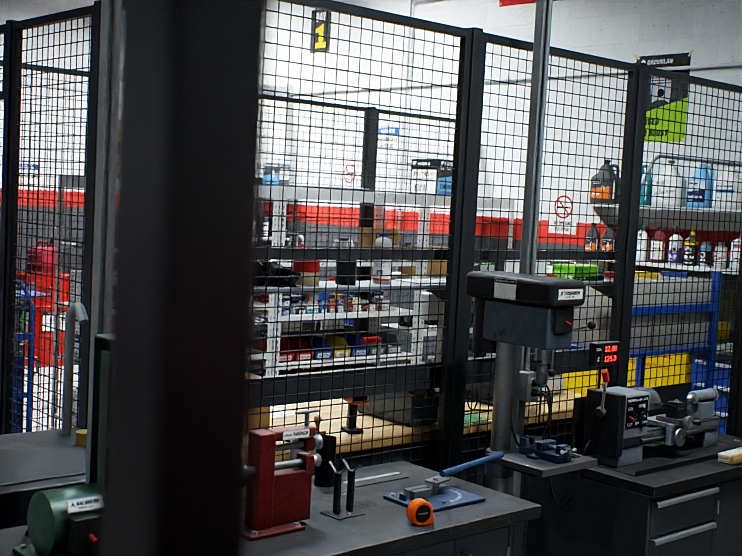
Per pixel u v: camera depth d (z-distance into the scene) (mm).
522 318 3657
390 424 3883
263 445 2785
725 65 6713
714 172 6806
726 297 6751
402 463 3647
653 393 4429
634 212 4725
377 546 2788
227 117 360
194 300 357
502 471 3787
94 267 2870
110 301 376
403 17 3723
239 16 359
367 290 3751
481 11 8301
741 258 5424
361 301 7385
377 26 9214
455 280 4017
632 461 4044
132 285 364
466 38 3940
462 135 3972
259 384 3565
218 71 356
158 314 352
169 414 355
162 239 349
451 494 3249
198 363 361
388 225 9132
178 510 361
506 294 3677
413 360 7403
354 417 4004
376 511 3072
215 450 368
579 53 4384
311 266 3785
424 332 7454
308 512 2918
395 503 3163
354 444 3860
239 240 367
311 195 6679
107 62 2812
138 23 359
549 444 3661
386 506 3127
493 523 3090
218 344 365
